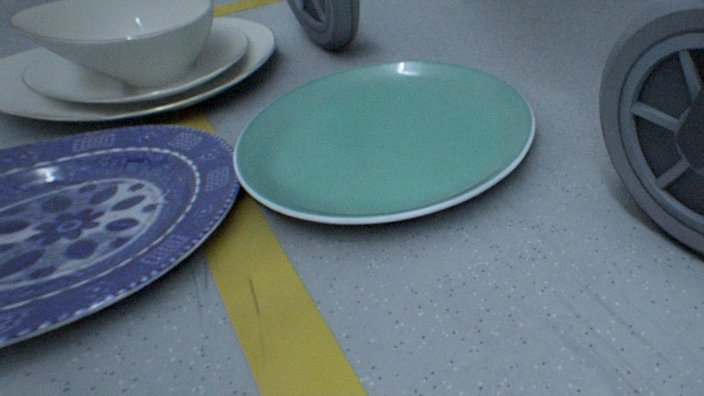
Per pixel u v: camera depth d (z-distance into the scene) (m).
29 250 0.403
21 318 0.337
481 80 0.572
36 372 0.331
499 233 0.410
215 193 0.428
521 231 0.410
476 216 0.426
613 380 0.309
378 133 0.511
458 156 0.477
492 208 0.433
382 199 0.431
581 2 0.806
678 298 0.355
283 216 0.434
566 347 0.327
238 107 0.582
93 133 0.504
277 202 0.406
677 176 0.364
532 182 0.459
